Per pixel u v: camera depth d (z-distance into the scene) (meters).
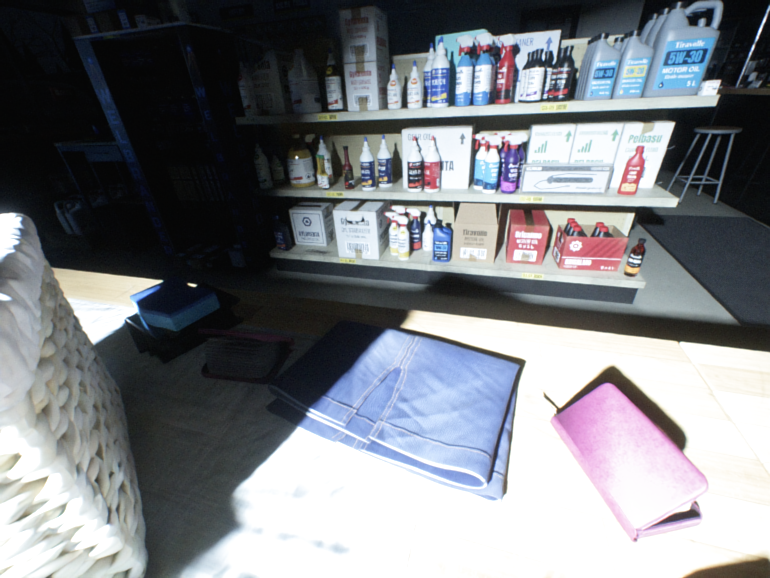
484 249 1.988
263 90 1.898
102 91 2.058
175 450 0.319
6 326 0.148
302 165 2.024
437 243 2.006
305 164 2.030
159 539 0.254
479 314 1.859
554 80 1.505
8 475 0.152
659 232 2.695
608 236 1.781
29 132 4.199
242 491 0.282
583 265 1.868
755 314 1.719
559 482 0.276
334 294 2.130
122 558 0.210
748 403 0.332
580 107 1.455
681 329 1.660
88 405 0.236
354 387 0.364
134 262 2.743
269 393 0.375
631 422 0.263
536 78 1.467
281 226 2.264
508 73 1.569
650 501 0.230
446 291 2.091
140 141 2.256
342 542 0.246
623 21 3.749
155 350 0.431
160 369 0.418
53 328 0.241
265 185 2.115
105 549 0.199
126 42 2.098
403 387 0.359
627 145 1.625
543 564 0.229
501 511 0.259
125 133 2.166
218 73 1.946
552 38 1.597
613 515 0.253
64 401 0.199
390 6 4.270
